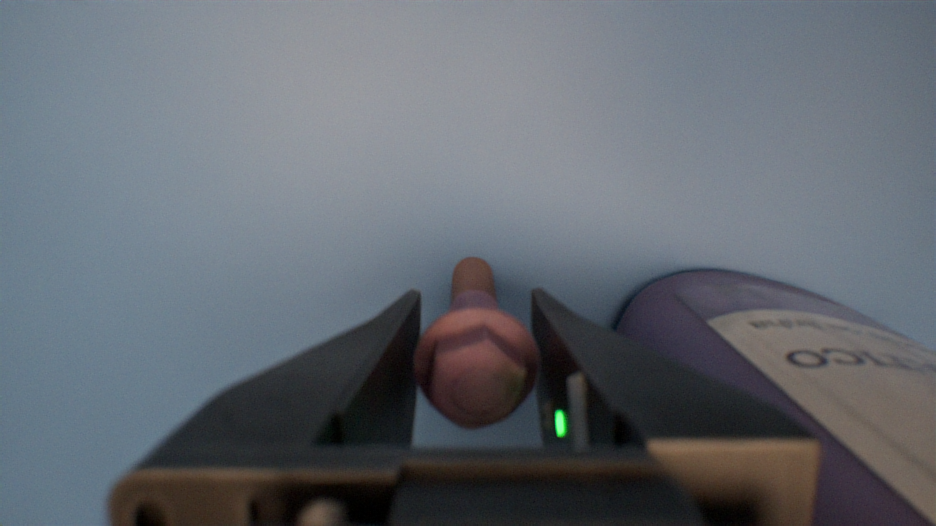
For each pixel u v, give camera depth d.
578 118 0.174
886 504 0.079
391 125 0.175
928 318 0.191
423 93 0.172
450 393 0.111
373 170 0.179
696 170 0.178
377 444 0.090
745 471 0.061
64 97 0.174
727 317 0.142
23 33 0.168
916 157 0.176
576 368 0.089
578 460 0.057
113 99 0.174
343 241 0.186
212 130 0.176
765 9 0.165
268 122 0.175
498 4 0.165
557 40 0.168
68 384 0.201
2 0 0.166
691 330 0.146
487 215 0.183
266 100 0.173
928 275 0.187
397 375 0.106
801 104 0.172
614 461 0.057
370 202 0.182
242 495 0.056
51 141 0.177
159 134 0.177
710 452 0.061
